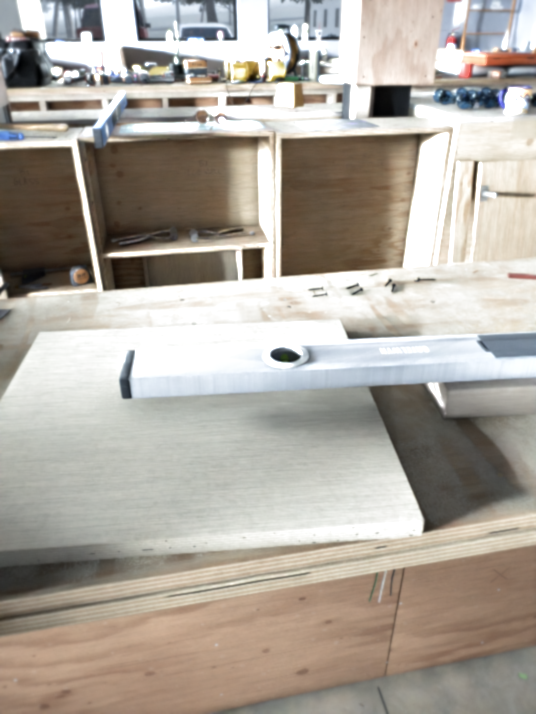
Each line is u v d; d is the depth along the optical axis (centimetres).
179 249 220.4
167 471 50.1
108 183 228.2
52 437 54.3
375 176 246.4
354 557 46.2
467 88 269.7
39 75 365.1
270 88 392.0
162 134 199.0
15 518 45.4
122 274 247.7
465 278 92.4
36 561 43.6
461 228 227.6
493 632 128.3
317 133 206.7
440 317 80.2
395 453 52.2
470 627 125.2
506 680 129.3
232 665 114.8
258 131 204.8
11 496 47.5
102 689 110.3
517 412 59.9
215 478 49.4
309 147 234.5
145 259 233.8
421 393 63.8
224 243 225.5
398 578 110.7
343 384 57.8
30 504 46.7
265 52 418.3
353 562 46.1
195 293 87.5
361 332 76.4
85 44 739.4
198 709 120.7
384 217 257.1
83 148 196.2
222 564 43.7
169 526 44.7
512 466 53.3
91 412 57.8
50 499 47.2
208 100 403.5
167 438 54.1
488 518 47.7
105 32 737.0
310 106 268.5
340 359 58.2
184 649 108.9
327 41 793.6
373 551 46.3
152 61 764.2
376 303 84.3
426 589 114.5
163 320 79.6
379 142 239.1
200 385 56.3
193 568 43.4
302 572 45.4
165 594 43.6
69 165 220.1
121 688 111.4
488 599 120.9
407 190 252.6
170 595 43.7
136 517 45.5
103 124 181.3
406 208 256.9
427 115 235.5
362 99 232.1
